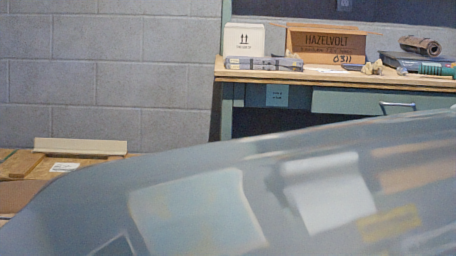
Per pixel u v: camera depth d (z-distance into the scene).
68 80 3.078
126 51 3.057
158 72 3.077
